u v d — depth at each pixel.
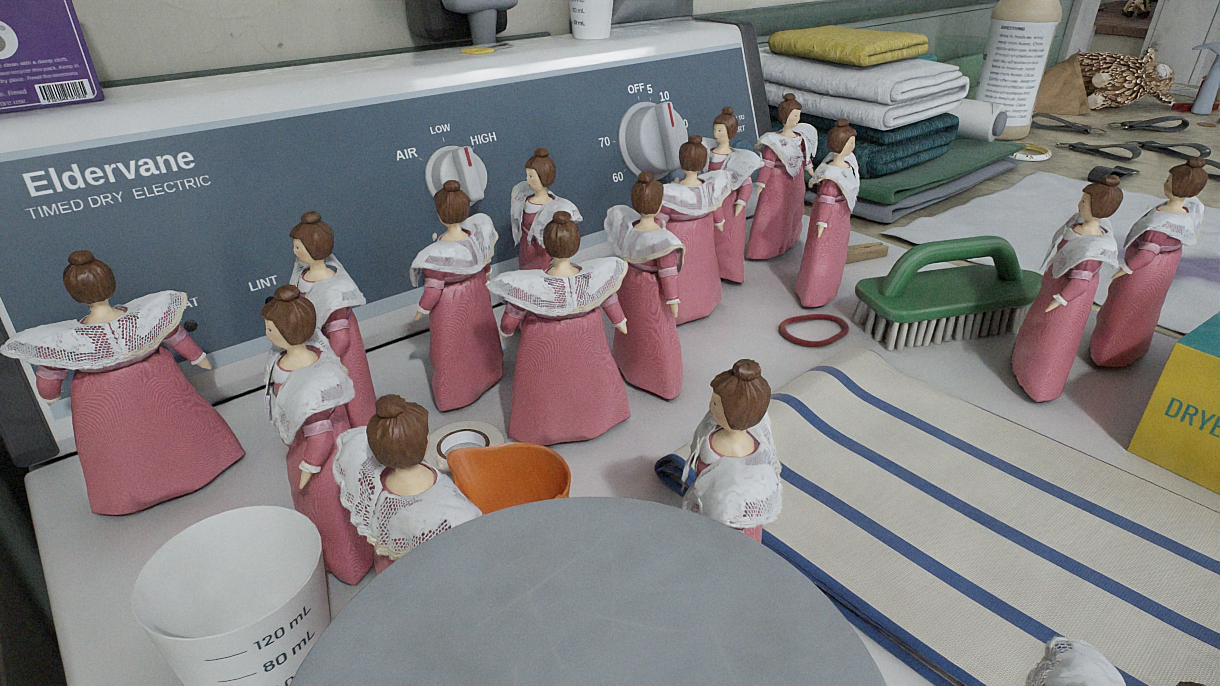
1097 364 0.506
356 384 0.401
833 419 0.448
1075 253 0.423
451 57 0.579
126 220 0.440
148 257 0.447
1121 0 3.220
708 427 0.281
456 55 0.587
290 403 0.294
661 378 0.469
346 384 0.315
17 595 0.420
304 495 0.327
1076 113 1.205
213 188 0.466
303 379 0.297
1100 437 0.444
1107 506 0.384
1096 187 0.429
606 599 0.174
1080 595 0.334
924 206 0.818
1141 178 0.920
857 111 0.758
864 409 0.459
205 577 0.304
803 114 0.836
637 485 0.408
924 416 0.453
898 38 0.790
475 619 0.169
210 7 0.575
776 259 0.672
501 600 0.174
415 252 0.549
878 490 0.395
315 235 0.375
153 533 0.377
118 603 0.339
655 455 0.430
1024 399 0.479
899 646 0.316
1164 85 1.213
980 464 0.414
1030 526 0.372
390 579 0.179
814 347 0.536
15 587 0.424
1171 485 0.407
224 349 0.476
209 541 0.302
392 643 0.164
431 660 0.160
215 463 0.407
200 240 0.463
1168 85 1.218
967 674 0.297
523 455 0.371
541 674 0.157
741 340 0.545
